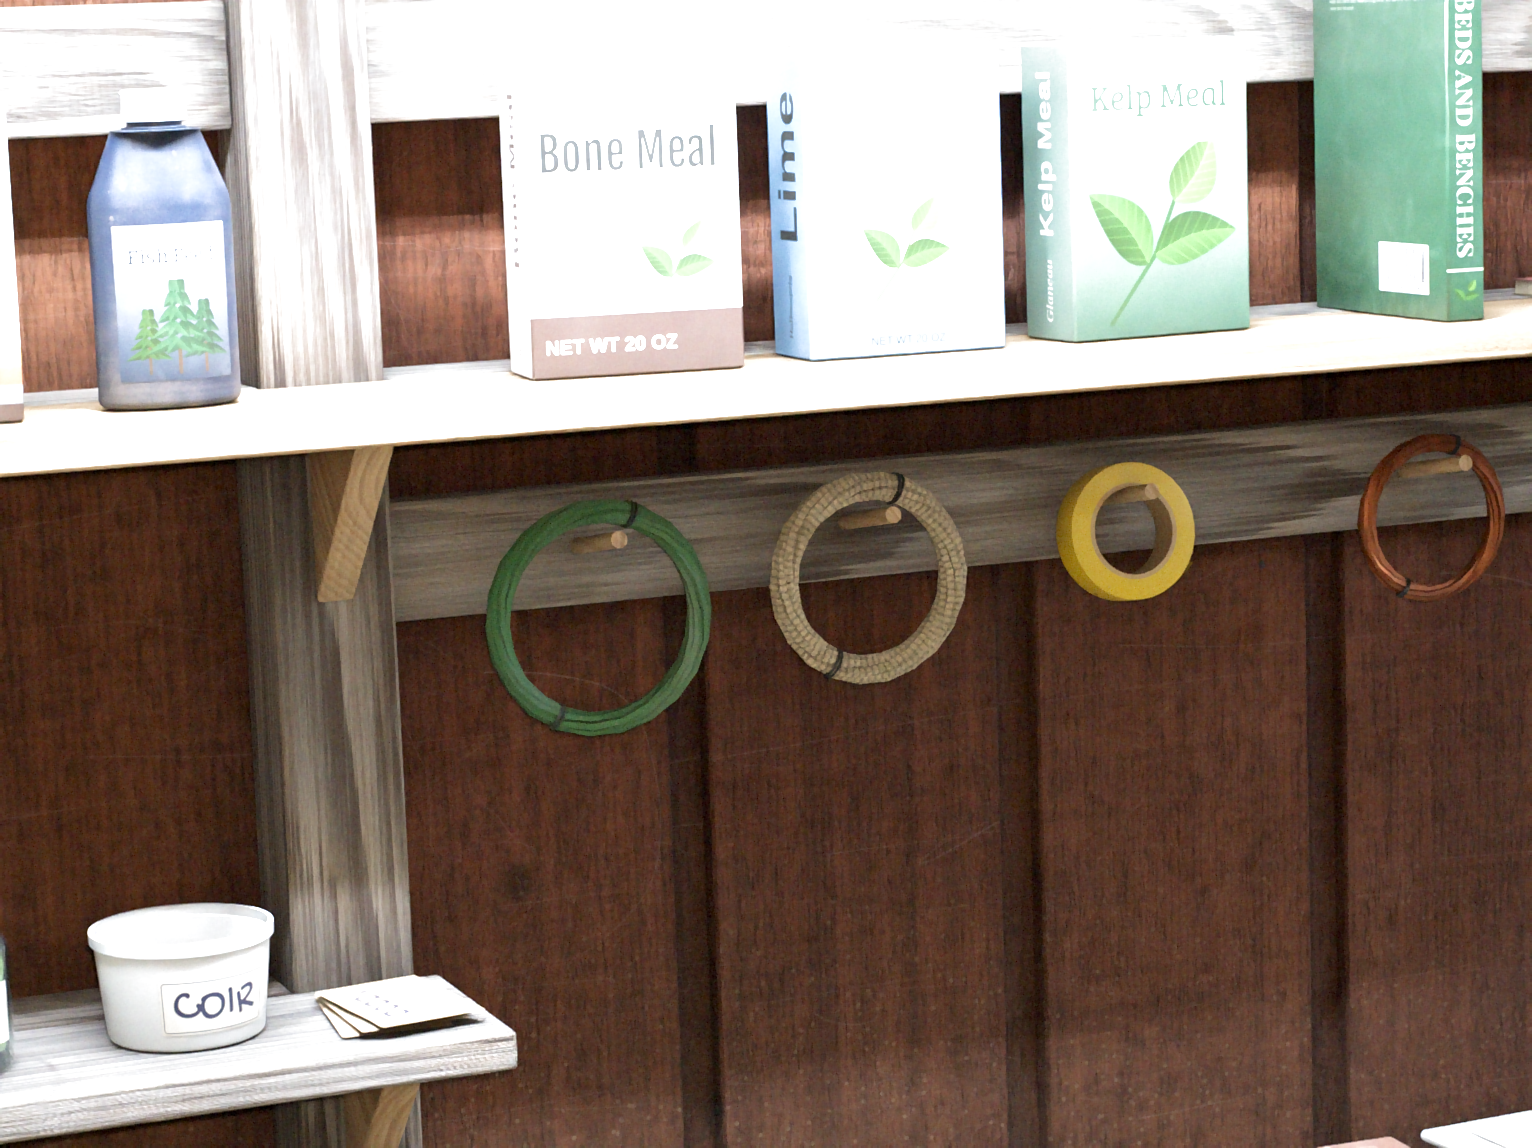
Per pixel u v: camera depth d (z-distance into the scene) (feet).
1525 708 8.168
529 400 6.391
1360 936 8.077
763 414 6.562
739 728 7.452
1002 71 7.270
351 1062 6.415
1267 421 7.829
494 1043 6.512
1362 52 7.356
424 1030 6.551
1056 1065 7.827
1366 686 8.004
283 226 6.658
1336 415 7.906
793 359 6.887
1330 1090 8.137
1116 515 7.547
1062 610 7.699
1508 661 8.136
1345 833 8.034
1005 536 7.456
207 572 6.994
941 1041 7.714
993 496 7.435
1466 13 7.086
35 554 6.864
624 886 7.396
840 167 6.784
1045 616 7.685
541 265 6.605
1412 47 7.187
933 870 7.658
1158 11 7.384
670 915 7.442
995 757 7.681
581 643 7.298
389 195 7.037
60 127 6.582
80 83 6.586
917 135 6.832
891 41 7.172
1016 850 7.766
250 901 7.105
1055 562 7.679
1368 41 7.332
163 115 6.298
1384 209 7.332
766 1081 7.571
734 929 7.502
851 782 7.562
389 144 7.025
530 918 7.328
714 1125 7.577
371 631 6.814
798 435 7.423
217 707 7.033
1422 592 7.706
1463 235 7.144
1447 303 7.153
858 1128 7.665
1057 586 7.687
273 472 6.707
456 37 6.839
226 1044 6.480
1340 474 7.737
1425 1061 8.182
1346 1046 8.106
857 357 6.846
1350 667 7.983
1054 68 6.965
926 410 7.525
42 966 6.964
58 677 6.909
